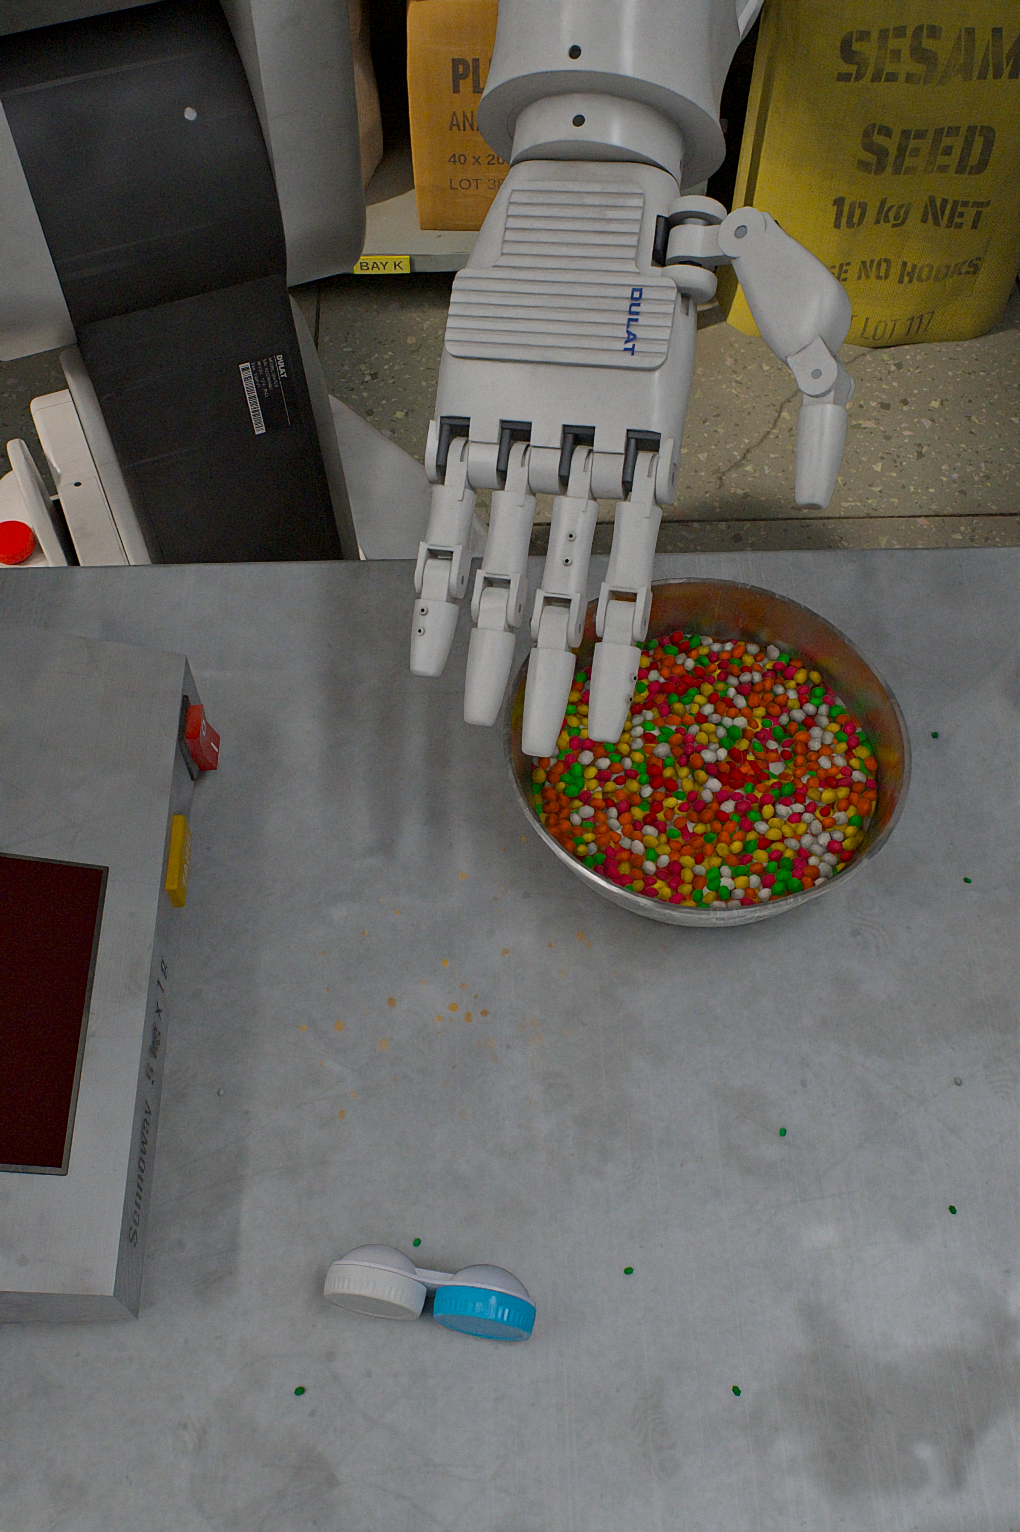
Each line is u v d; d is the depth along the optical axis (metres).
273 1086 0.494
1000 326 1.903
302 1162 0.480
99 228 0.658
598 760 0.535
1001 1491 0.427
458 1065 0.498
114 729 0.510
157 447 0.761
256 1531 0.422
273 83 0.629
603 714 0.433
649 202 0.433
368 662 0.591
